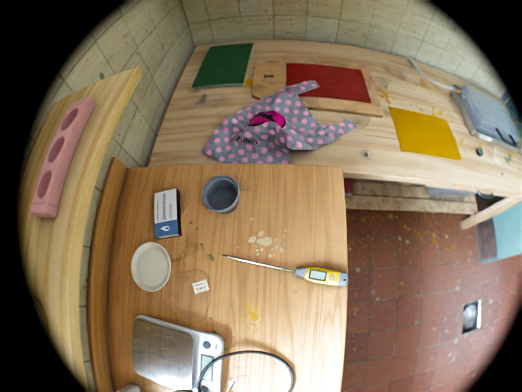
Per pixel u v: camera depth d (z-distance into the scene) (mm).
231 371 422
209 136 694
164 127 715
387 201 1269
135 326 417
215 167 569
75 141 200
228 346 441
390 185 1299
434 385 1049
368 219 1454
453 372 1061
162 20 576
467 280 1289
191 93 763
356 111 701
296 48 843
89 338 365
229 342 444
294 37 909
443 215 1451
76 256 173
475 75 821
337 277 467
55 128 223
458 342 1142
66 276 156
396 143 681
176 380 381
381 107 708
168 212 510
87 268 424
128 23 406
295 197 541
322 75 753
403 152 671
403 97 754
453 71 873
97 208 475
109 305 460
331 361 426
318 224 521
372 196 1279
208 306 468
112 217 516
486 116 631
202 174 564
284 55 823
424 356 1144
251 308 468
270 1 702
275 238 513
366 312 1274
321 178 555
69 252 164
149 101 669
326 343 440
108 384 363
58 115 233
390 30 767
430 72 831
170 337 413
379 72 799
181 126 712
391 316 1257
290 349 438
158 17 543
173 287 480
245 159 661
